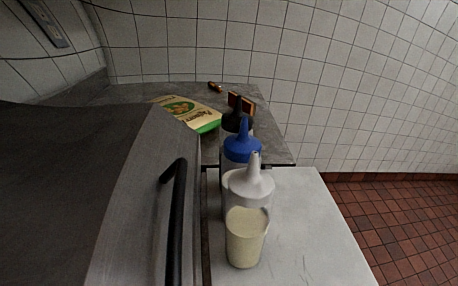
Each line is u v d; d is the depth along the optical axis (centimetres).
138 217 20.4
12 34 50.1
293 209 46.5
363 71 132.3
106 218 17.0
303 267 37.1
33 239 13.8
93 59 77.0
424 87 150.7
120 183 20.4
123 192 20.2
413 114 170.0
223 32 96.3
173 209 19.5
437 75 143.7
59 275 12.5
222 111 76.9
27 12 54.3
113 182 20.0
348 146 180.3
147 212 21.8
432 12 106.7
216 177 49.0
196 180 33.1
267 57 112.8
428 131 190.4
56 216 15.6
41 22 55.9
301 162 180.4
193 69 106.6
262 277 34.3
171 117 37.0
